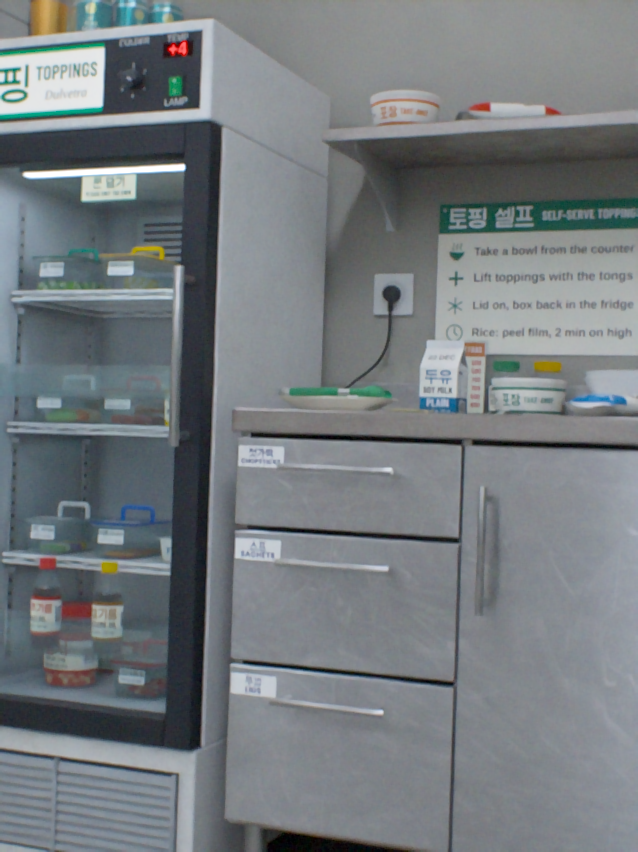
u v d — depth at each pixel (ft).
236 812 7.691
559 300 8.908
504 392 8.093
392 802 7.333
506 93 9.085
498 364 8.732
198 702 7.775
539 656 7.039
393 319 9.364
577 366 8.866
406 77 9.360
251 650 7.674
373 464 7.412
